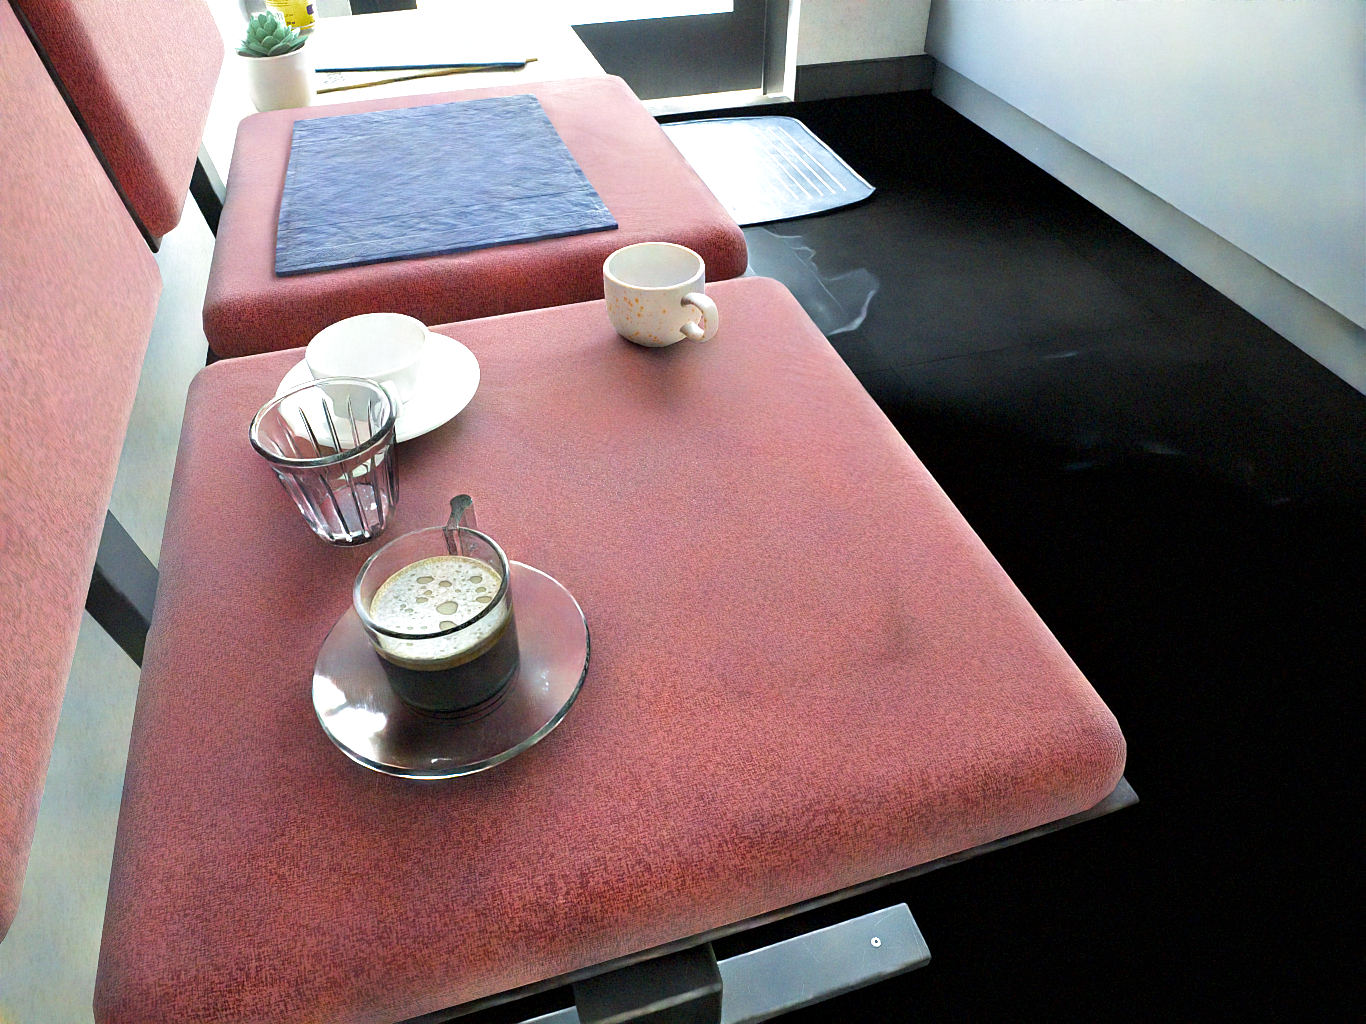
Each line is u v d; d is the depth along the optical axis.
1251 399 1.332
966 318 1.496
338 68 1.133
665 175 0.814
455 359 0.573
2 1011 0.408
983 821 0.377
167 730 0.387
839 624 0.431
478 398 0.565
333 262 0.688
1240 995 0.724
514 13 1.348
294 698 0.400
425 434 0.539
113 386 0.433
